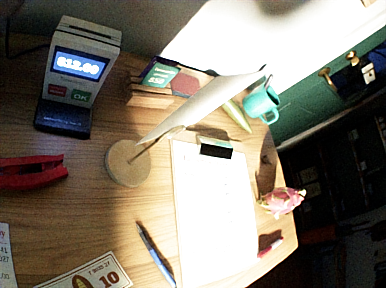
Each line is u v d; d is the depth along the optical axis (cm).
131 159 34.4
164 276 30.6
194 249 35.6
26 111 27.8
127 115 39.7
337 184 181.1
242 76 17.6
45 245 22.3
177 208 37.6
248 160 56.3
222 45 52.7
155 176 38.1
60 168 26.6
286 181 213.7
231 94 23.4
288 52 58.6
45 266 20.7
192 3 38.6
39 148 27.4
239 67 63.2
